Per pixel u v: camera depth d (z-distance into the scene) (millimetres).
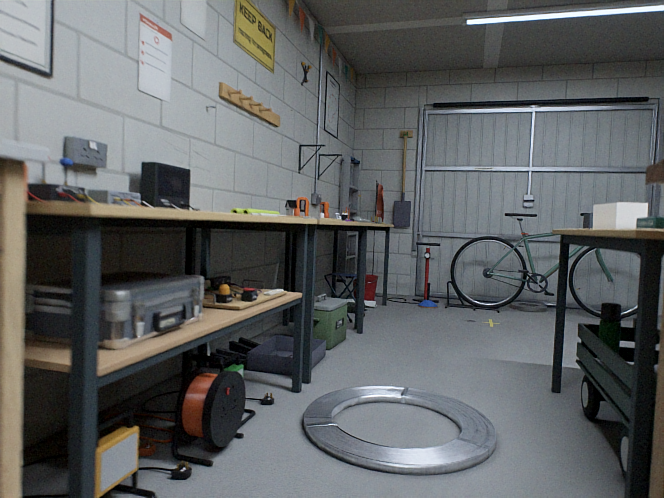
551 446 1662
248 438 1627
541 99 4755
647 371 1142
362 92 5255
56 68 1532
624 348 2009
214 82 2447
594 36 3998
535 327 3736
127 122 1854
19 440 827
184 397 1474
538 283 4325
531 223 4850
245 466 1441
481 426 1730
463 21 3682
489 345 3088
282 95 3307
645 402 1145
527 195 4831
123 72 1820
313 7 3677
